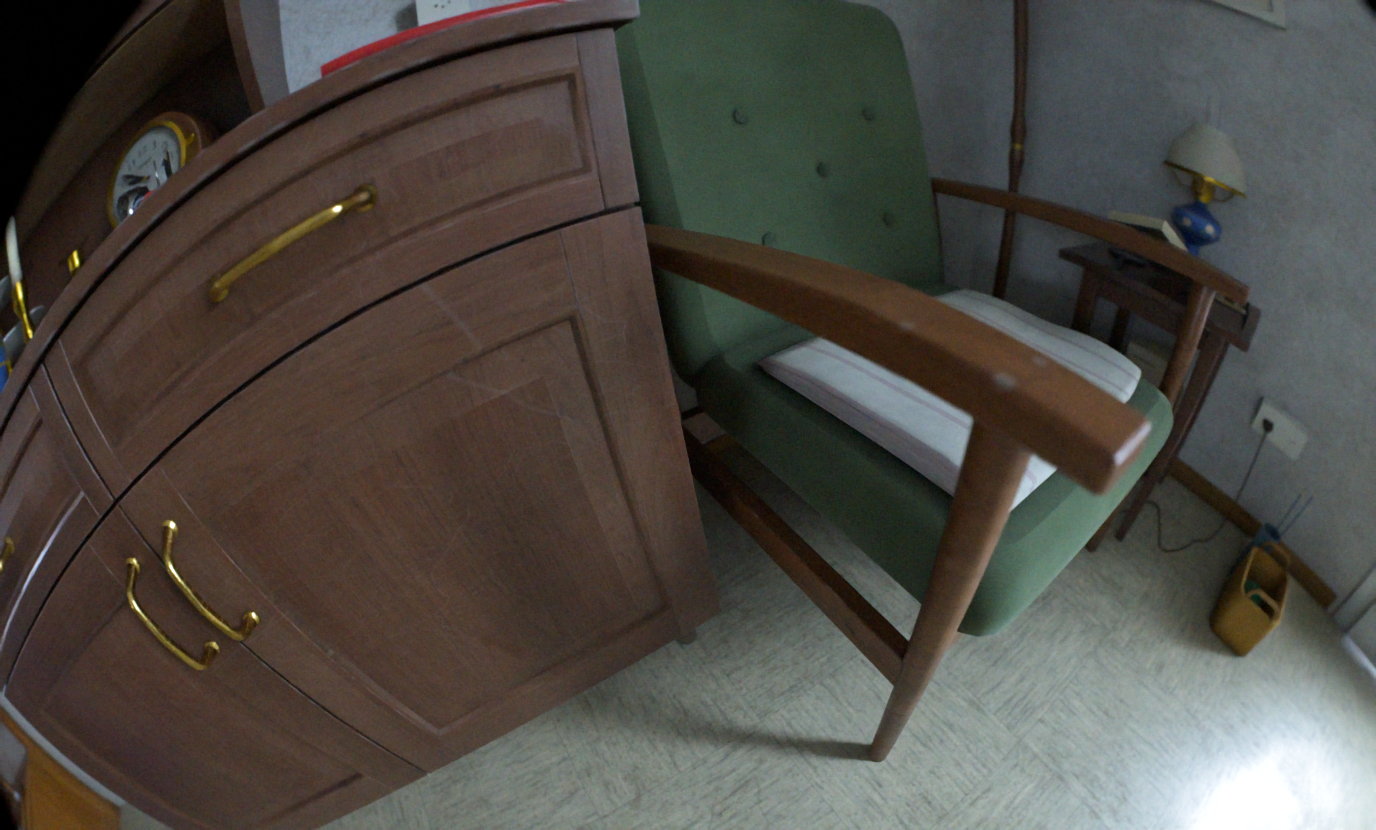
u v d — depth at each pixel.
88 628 0.143
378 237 0.244
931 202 0.790
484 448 0.391
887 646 0.492
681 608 0.693
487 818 0.638
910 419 0.505
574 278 0.352
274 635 0.329
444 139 0.227
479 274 0.304
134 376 0.141
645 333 0.420
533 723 0.761
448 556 0.426
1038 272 1.147
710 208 0.600
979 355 0.237
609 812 0.655
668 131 0.520
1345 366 0.481
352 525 0.344
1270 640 0.678
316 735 0.413
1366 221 0.269
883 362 0.284
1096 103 0.704
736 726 0.749
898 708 0.525
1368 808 0.303
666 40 0.449
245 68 0.140
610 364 0.419
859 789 0.661
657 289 0.652
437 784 0.672
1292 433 0.655
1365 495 0.512
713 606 0.736
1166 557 0.879
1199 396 0.630
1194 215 0.585
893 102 0.655
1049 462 0.215
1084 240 0.972
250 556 0.288
